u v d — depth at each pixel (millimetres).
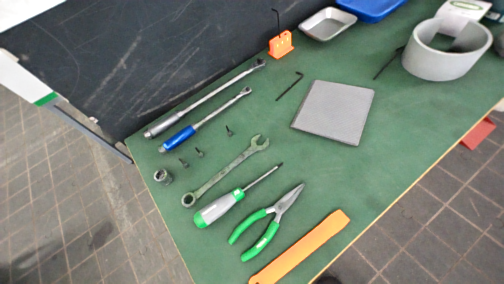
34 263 1324
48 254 1337
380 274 998
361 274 1010
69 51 377
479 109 423
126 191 1470
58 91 405
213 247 381
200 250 382
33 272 1296
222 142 492
